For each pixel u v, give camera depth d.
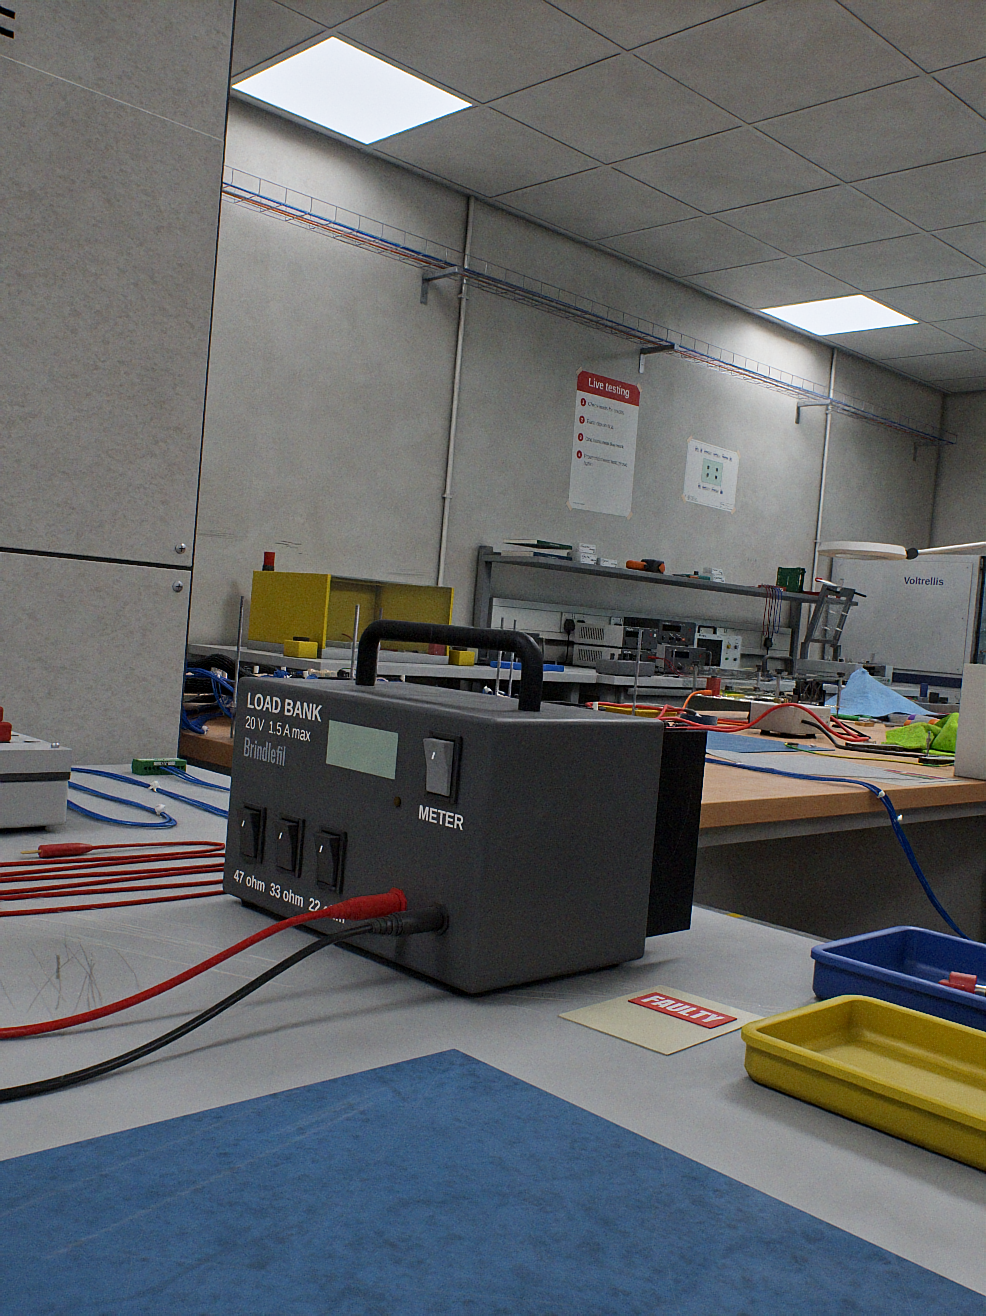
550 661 5.156
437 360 4.673
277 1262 0.278
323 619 3.696
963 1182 0.356
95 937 0.533
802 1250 0.304
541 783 0.499
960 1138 0.367
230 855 0.612
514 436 4.989
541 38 3.403
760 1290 0.284
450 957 0.491
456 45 3.487
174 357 1.123
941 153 3.950
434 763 0.495
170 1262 0.274
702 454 5.868
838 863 2.131
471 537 4.867
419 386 4.622
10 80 1.001
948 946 0.575
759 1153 0.365
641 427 5.540
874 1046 0.464
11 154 1.007
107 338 1.076
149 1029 0.426
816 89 3.572
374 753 0.531
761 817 1.215
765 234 4.868
